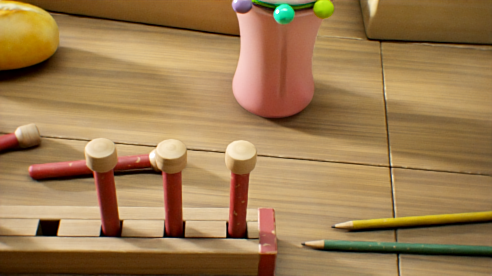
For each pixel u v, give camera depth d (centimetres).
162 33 71.9
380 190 57.4
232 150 43.9
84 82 65.8
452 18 70.2
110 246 48.1
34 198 55.4
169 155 43.3
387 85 67.2
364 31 73.5
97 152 43.3
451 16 70.0
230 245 48.6
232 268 49.5
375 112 64.3
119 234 49.4
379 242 52.8
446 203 56.7
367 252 52.8
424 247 52.6
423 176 58.7
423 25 70.8
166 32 72.0
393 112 64.4
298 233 53.9
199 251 48.2
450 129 63.1
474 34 71.5
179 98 64.7
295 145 60.8
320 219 54.9
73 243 48.2
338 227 53.9
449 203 56.7
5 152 58.8
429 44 72.3
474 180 58.6
